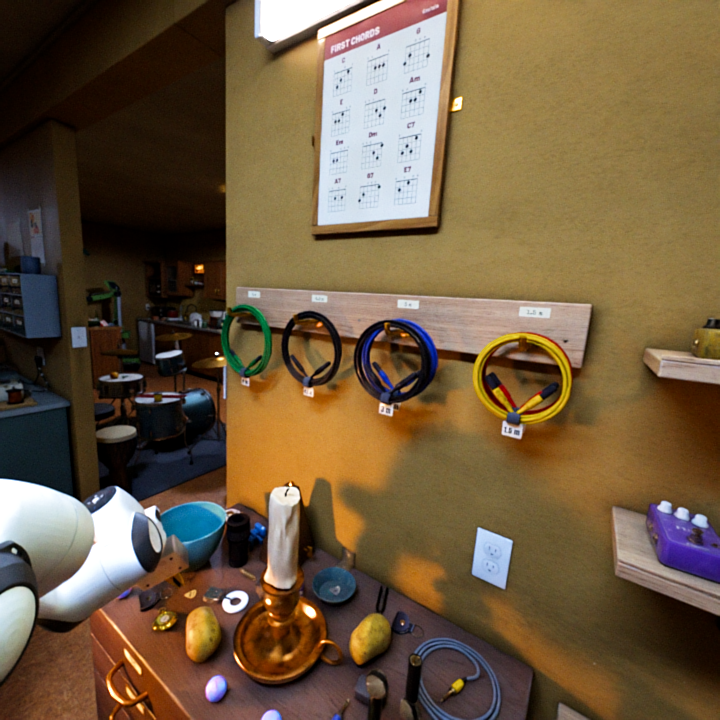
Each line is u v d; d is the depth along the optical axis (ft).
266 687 2.191
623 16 1.802
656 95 1.766
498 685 2.262
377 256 2.744
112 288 19.940
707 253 1.727
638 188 1.843
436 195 2.377
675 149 1.749
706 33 1.648
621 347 1.956
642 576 1.533
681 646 1.955
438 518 2.700
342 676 2.280
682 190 1.752
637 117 1.815
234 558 3.099
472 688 2.254
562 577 2.256
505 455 2.370
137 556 1.930
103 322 17.247
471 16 2.191
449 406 2.552
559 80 1.979
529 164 2.105
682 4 1.681
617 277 1.932
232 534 3.041
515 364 2.272
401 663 2.384
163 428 9.573
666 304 1.832
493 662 2.427
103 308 21.872
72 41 4.875
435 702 2.163
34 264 6.345
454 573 2.676
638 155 1.829
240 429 3.949
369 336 2.534
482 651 2.499
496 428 2.383
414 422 2.724
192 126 7.774
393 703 2.144
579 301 2.042
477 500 2.513
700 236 1.734
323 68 2.761
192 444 11.704
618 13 1.811
